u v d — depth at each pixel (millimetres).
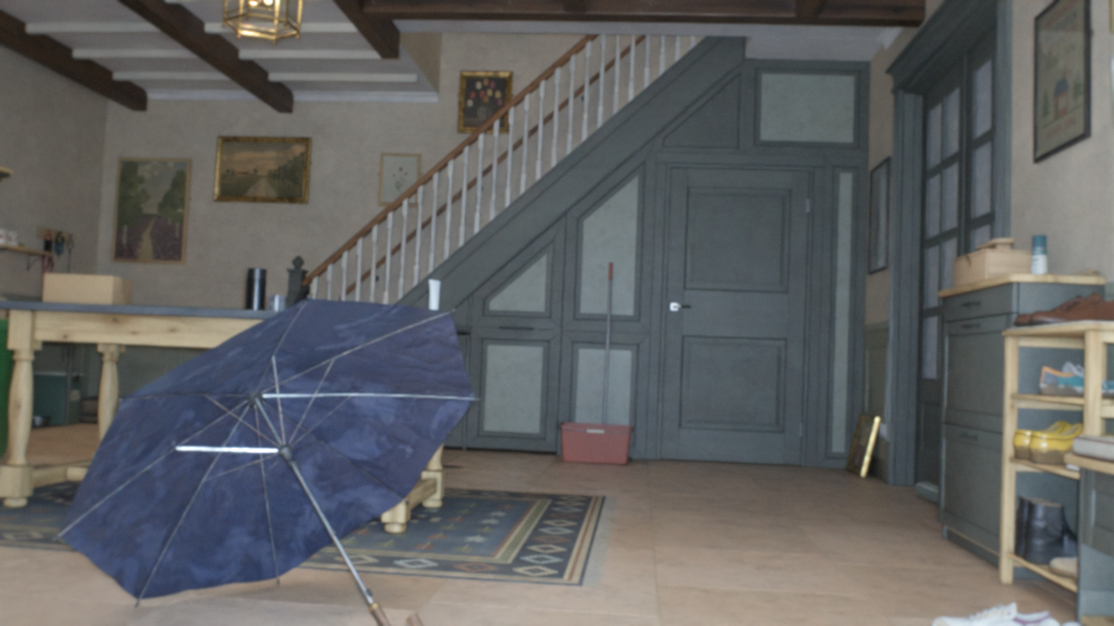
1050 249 3608
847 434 6622
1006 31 4062
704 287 6752
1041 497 3136
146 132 8301
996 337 3331
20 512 3534
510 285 6859
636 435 6728
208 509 2445
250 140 8197
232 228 8191
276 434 2361
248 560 2577
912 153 5785
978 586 3001
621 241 6810
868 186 6673
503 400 6821
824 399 6634
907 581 3043
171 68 7604
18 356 3642
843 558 3388
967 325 3516
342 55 6998
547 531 3672
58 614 2262
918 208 5752
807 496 5042
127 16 6413
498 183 8019
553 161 6888
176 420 2177
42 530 3223
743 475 5923
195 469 2367
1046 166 3669
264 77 7551
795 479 5813
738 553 3412
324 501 2655
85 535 2110
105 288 3629
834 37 6287
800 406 6645
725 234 6752
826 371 6642
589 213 6849
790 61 6773
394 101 8123
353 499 2696
